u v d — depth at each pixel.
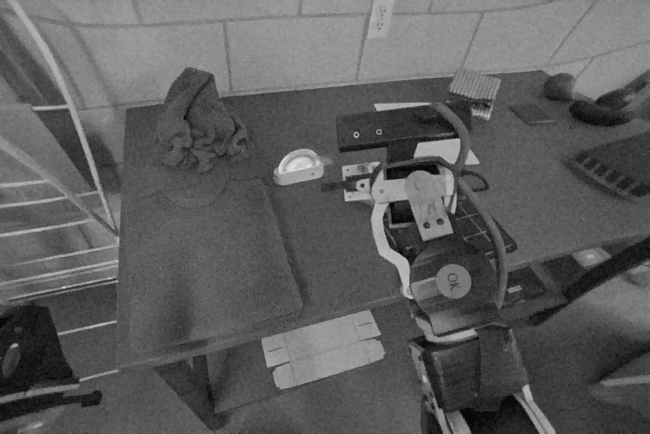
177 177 0.800
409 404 1.266
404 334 1.186
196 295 0.575
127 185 0.773
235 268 0.612
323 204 0.778
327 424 1.206
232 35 0.910
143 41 0.854
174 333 0.525
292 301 0.572
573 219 0.804
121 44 0.844
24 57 0.821
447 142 0.961
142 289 0.569
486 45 1.170
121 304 0.593
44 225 1.185
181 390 0.761
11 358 1.276
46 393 0.295
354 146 0.325
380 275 0.667
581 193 0.867
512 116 1.081
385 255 0.291
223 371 1.068
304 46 0.992
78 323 1.366
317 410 1.233
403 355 1.140
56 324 1.357
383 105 1.061
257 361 1.094
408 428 1.213
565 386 1.345
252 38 0.932
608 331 1.513
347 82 1.129
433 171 0.301
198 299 0.571
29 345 0.313
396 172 0.307
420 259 0.271
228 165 0.839
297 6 0.903
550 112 1.117
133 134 0.890
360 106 1.049
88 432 1.139
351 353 1.129
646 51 1.450
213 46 0.917
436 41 1.103
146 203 0.698
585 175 0.915
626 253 1.115
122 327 0.567
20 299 1.415
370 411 1.242
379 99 1.082
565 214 0.813
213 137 0.811
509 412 0.272
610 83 1.523
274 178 0.804
